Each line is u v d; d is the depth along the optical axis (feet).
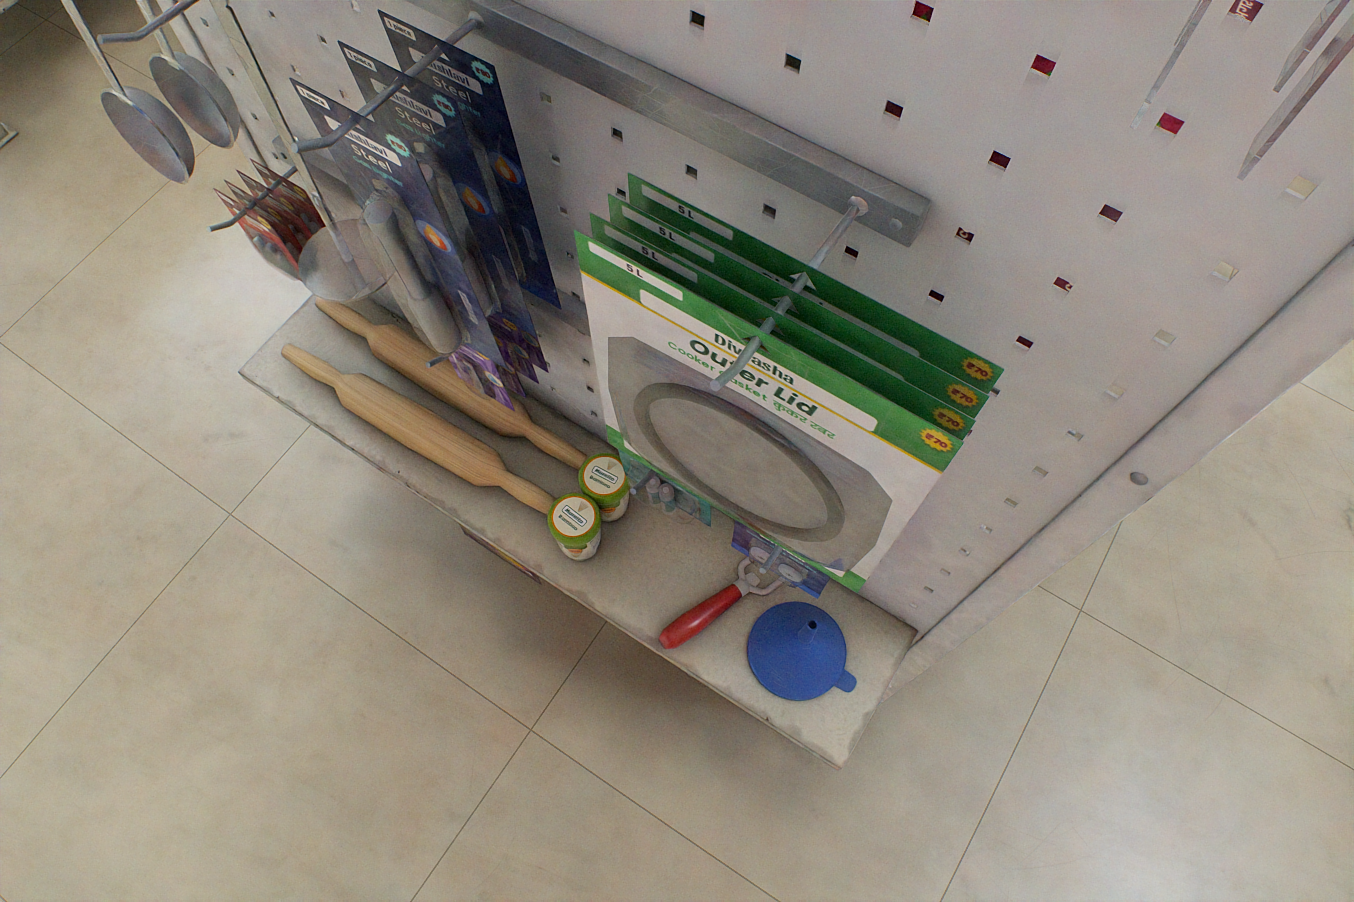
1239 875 3.968
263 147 2.698
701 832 4.044
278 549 4.580
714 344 1.343
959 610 2.453
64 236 5.401
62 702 4.242
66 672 4.303
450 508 2.931
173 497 4.693
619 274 1.336
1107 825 4.061
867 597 2.806
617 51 1.473
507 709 4.263
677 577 2.842
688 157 1.600
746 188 1.577
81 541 4.585
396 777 4.128
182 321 5.147
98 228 5.427
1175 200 1.111
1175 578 4.556
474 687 4.304
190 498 4.691
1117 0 0.957
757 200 1.587
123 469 4.756
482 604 4.473
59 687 4.272
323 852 3.988
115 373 5.001
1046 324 1.419
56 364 5.023
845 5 1.163
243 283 5.259
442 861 3.981
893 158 1.328
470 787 4.114
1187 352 1.294
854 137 1.339
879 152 1.335
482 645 4.388
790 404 1.358
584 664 4.355
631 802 4.095
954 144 1.243
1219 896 3.932
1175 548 4.624
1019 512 1.907
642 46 1.440
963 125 1.209
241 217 2.440
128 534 4.604
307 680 4.307
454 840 4.018
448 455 2.876
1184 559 4.599
